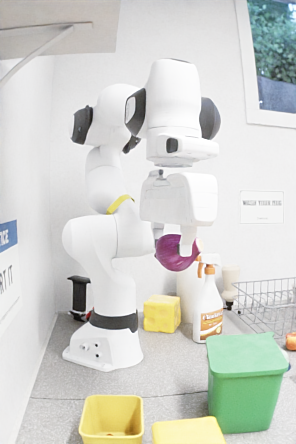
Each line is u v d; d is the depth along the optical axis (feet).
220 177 4.398
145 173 4.273
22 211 2.697
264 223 4.521
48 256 3.952
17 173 2.516
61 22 1.426
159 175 1.984
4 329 1.986
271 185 4.498
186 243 1.712
